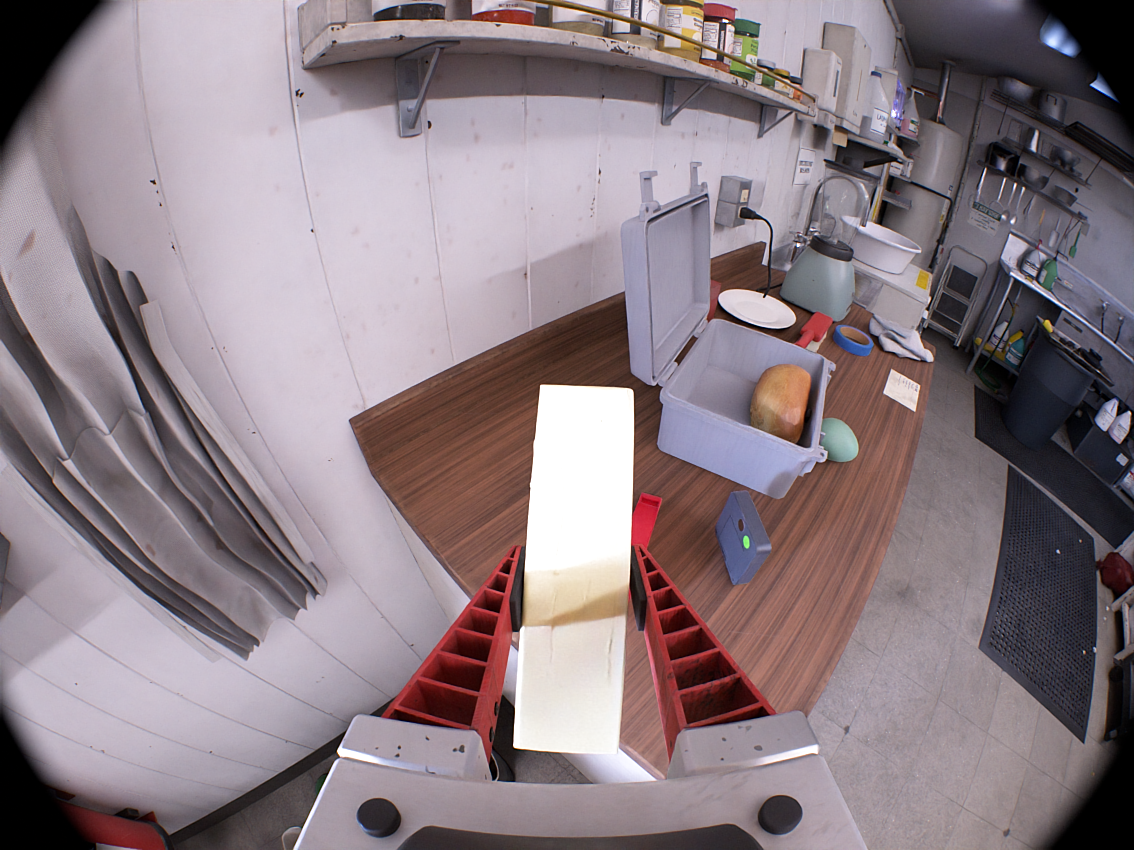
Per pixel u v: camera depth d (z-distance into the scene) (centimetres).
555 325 66.9
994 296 236.8
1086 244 148.5
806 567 43.0
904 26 126.9
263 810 67.8
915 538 142.8
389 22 20.7
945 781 69.5
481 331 59.3
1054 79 89.6
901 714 91.5
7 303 11.8
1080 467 169.1
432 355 55.2
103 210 17.9
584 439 13.7
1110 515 133.0
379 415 50.7
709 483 52.5
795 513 48.8
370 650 77.1
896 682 100.1
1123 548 98.3
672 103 58.6
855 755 85.2
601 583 12.3
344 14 18.1
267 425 41.6
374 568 66.8
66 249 13.2
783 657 35.4
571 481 13.3
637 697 33.4
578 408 14.1
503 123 43.1
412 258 45.5
